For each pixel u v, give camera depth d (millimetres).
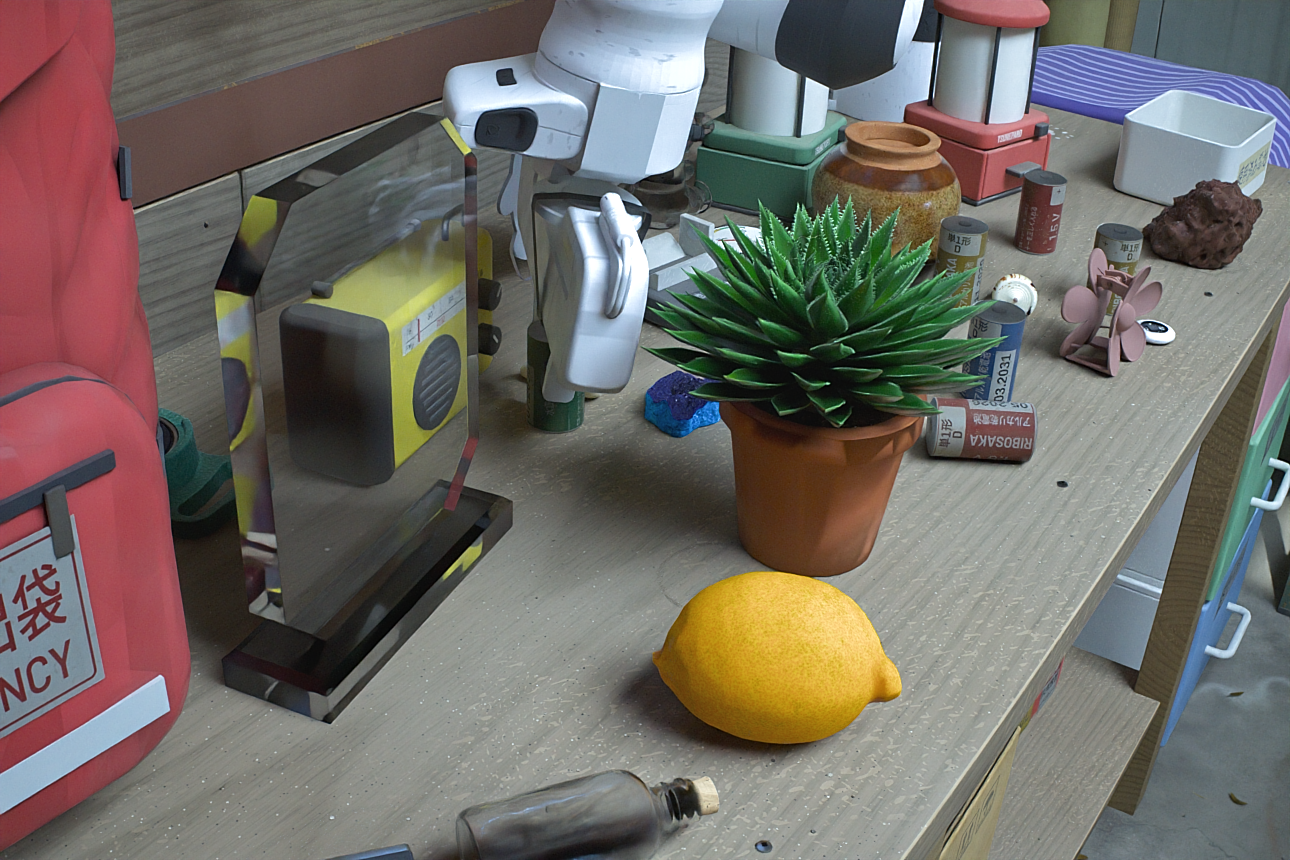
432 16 1061
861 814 596
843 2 738
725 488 817
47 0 431
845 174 1058
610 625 703
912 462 850
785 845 579
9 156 453
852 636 604
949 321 693
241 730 623
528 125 735
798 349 708
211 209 940
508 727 635
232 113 924
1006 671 682
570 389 757
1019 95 1220
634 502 800
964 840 1209
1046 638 706
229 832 569
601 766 616
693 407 863
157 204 899
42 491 459
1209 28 2269
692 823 588
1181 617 1574
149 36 850
